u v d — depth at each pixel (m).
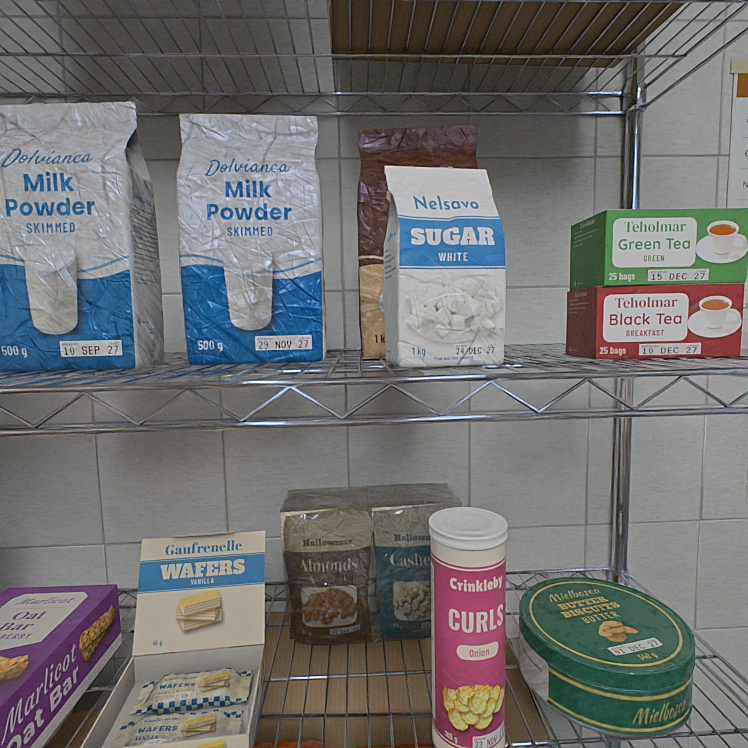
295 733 0.747
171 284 0.755
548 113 0.748
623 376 0.342
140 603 0.594
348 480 0.803
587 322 0.452
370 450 0.797
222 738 0.460
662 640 0.533
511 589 0.827
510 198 0.765
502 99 0.748
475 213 0.394
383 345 0.527
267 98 0.729
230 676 0.560
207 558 0.618
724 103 0.764
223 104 0.731
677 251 0.427
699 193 0.778
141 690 0.554
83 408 0.769
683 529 0.838
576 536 0.830
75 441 0.774
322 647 0.790
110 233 0.425
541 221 0.771
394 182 0.404
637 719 0.488
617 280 0.428
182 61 0.722
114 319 0.433
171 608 0.596
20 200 0.422
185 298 0.460
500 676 0.462
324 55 0.621
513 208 0.767
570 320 0.493
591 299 0.443
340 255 0.762
